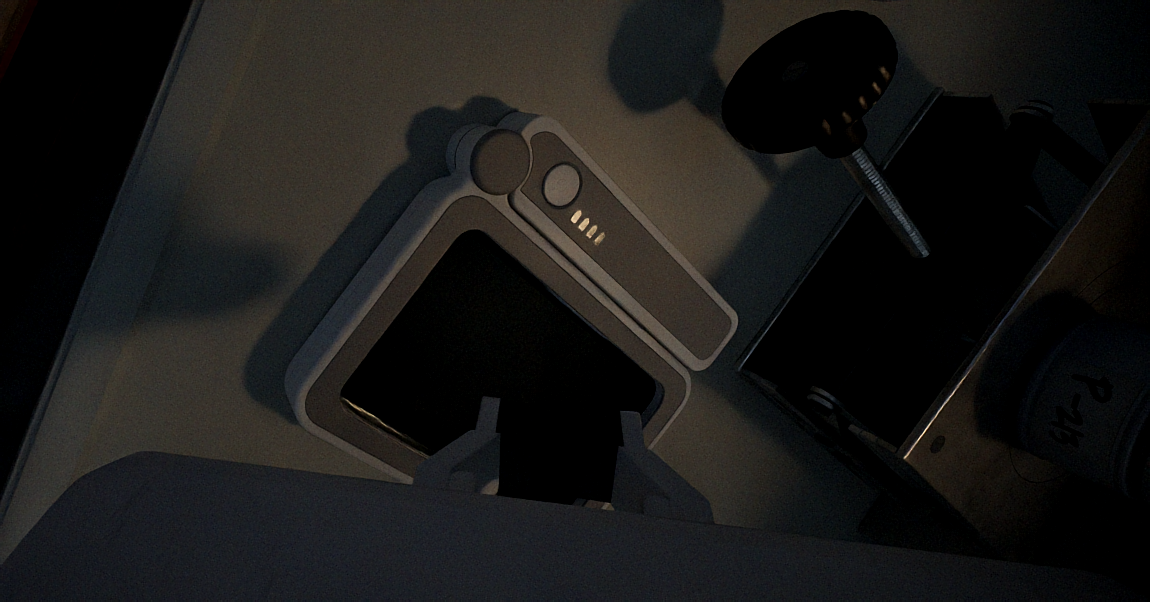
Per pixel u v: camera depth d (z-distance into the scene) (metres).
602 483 0.162
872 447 0.278
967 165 0.343
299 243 0.225
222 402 0.231
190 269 0.214
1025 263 0.392
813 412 0.321
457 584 0.110
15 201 0.973
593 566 0.113
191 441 0.231
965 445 0.267
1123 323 0.262
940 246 0.282
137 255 0.203
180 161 0.200
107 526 0.123
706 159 0.281
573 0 0.236
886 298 0.291
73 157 0.984
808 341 0.337
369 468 0.263
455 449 0.155
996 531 0.302
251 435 0.239
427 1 0.217
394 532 0.121
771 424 0.353
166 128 0.196
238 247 0.217
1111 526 0.332
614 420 0.165
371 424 0.238
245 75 0.202
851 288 0.337
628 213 0.249
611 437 0.159
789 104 0.224
